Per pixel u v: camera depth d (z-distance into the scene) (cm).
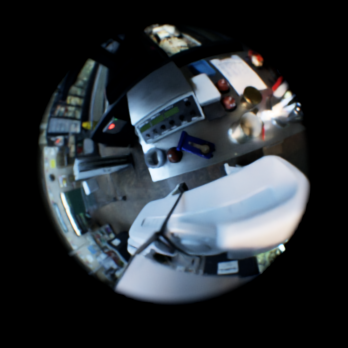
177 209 8.7
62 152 401.7
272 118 21.8
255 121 21.2
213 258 87.2
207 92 27.6
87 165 89.1
